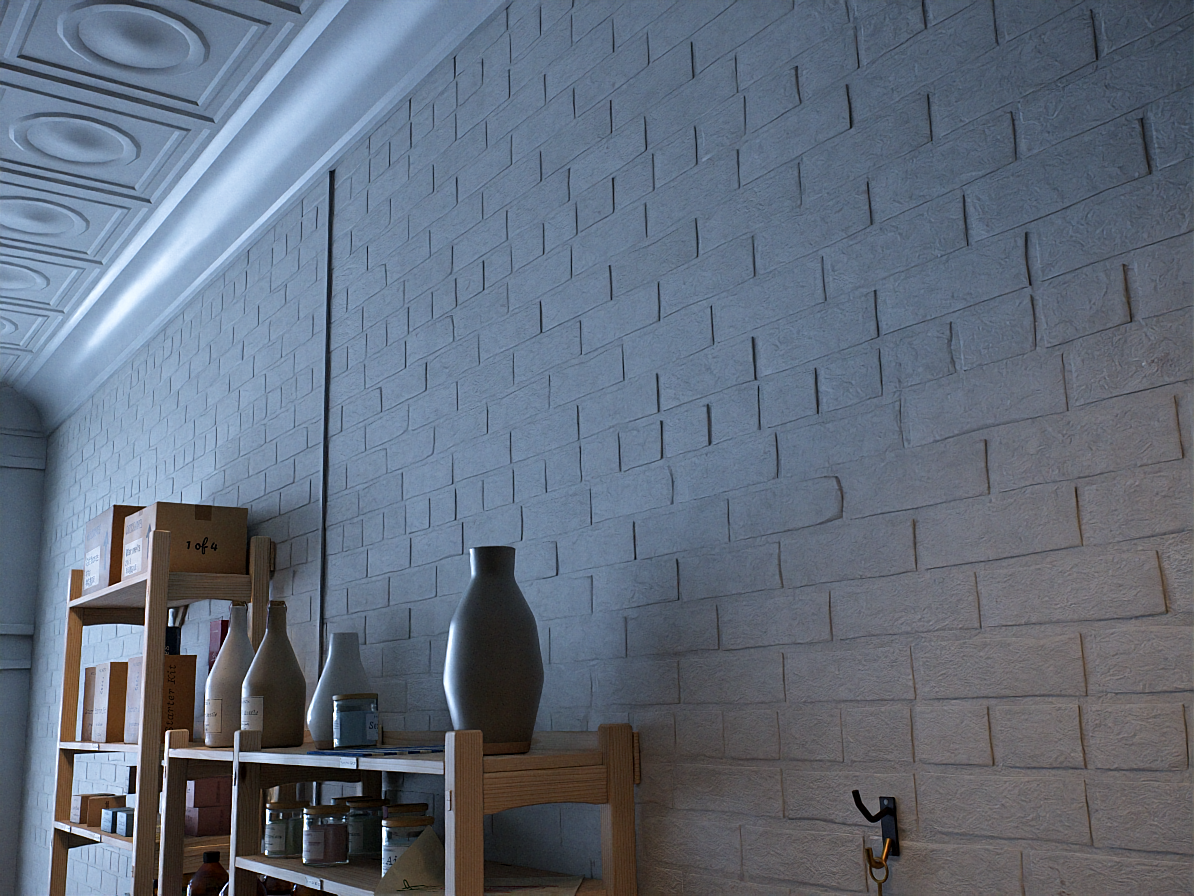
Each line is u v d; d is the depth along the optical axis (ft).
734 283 5.465
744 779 5.073
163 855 8.334
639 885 5.580
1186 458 3.639
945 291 4.458
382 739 7.880
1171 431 3.682
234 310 11.572
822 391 4.935
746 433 5.294
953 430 4.364
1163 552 3.670
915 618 4.417
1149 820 3.611
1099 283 3.935
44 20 8.650
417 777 7.495
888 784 4.441
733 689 5.187
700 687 5.368
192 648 11.563
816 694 4.783
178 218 11.891
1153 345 3.757
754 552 5.170
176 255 12.565
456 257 7.794
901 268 4.648
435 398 7.834
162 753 9.156
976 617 4.200
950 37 4.568
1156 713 3.627
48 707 16.673
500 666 5.619
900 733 4.419
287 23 8.768
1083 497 3.911
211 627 10.049
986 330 4.288
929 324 4.515
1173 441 3.673
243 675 8.370
